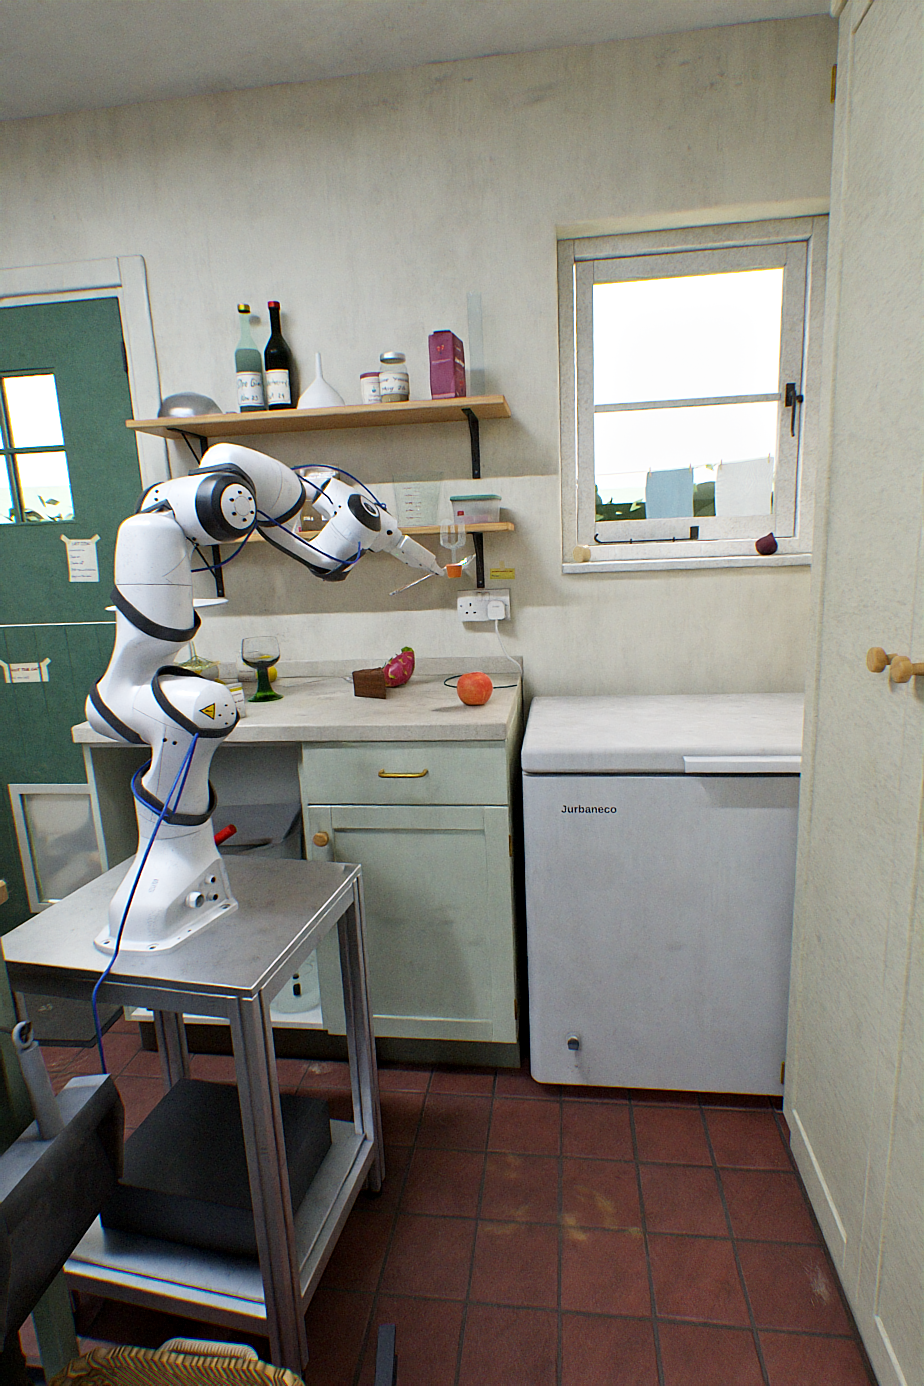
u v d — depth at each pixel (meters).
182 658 2.213
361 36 1.712
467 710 1.663
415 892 1.666
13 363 2.110
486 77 1.812
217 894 1.170
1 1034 0.924
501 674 2.093
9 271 2.038
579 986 1.624
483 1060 1.807
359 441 2.034
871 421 1.047
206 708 1.073
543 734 1.622
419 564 1.657
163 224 1.979
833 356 1.173
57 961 1.060
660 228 1.911
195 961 1.045
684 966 1.583
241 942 1.091
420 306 1.941
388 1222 1.403
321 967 1.752
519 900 1.859
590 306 2.007
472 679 1.674
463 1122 1.639
